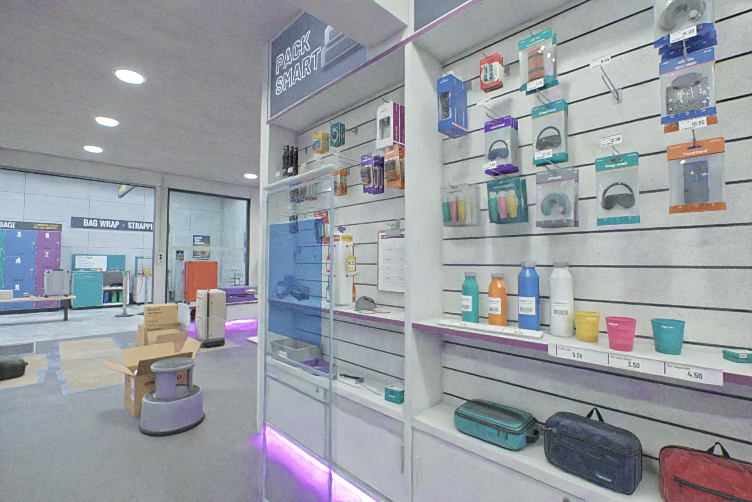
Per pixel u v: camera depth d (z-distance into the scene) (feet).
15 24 7.243
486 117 4.763
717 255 3.089
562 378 3.987
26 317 22.702
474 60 4.917
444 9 4.458
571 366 3.945
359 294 6.512
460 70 5.078
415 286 4.759
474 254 4.839
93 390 10.056
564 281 3.765
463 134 4.671
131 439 7.313
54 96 10.521
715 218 3.105
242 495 5.599
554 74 3.808
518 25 4.460
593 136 3.829
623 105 3.633
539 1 4.036
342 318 6.847
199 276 19.536
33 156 15.957
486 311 4.687
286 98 7.263
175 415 7.613
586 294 3.839
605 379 3.683
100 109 11.473
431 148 5.089
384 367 6.003
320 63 6.414
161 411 7.524
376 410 5.107
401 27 4.886
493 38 4.716
